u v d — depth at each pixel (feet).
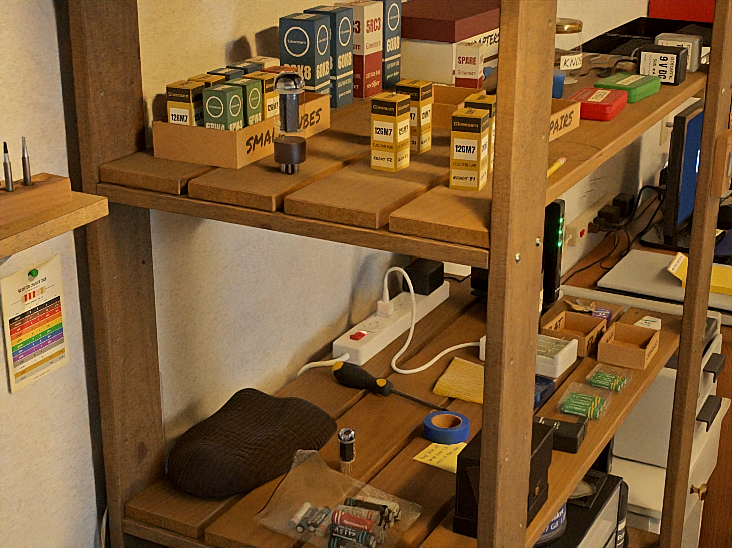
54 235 3.666
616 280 9.027
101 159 4.258
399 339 6.206
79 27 4.070
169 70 4.731
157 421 4.832
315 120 4.658
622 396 5.614
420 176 4.143
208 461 4.721
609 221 9.888
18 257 4.164
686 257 9.246
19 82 4.027
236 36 5.096
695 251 6.091
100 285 4.391
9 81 3.986
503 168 3.509
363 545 4.377
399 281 6.962
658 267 9.290
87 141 4.208
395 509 4.556
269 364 5.808
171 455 4.867
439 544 4.471
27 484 4.406
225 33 5.021
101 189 4.249
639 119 4.934
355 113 5.003
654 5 10.494
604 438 5.246
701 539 9.203
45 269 4.267
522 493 4.102
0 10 3.897
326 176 4.141
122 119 4.322
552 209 6.413
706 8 10.275
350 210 3.815
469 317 6.482
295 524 4.553
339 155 4.390
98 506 4.805
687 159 9.648
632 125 4.838
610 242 10.329
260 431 4.958
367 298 6.630
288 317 5.893
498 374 3.730
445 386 5.652
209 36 4.926
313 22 4.757
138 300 4.586
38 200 3.682
